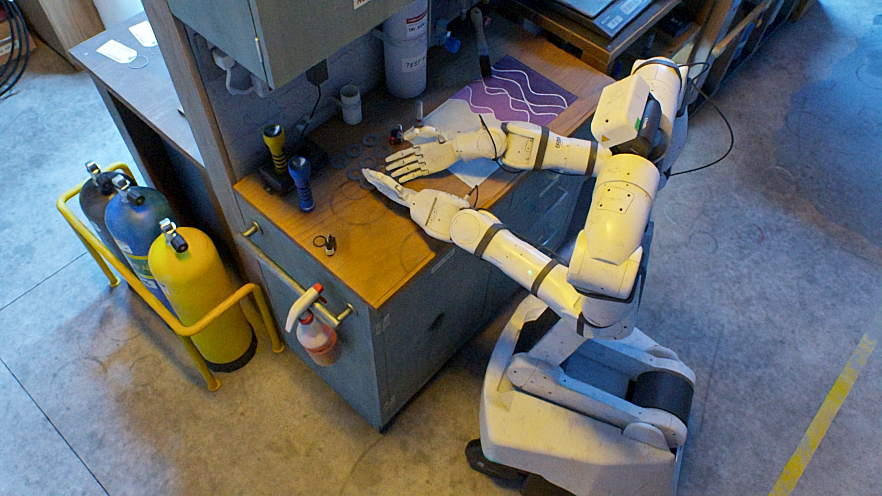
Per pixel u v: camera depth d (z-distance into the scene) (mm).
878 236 2731
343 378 2082
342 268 1515
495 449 1862
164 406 2242
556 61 1939
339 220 1591
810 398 2324
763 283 2589
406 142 1741
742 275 2607
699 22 2479
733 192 2847
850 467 2191
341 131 1757
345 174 1673
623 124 1087
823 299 2555
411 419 2241
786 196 2842
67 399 2247
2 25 3033
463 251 1759
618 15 1963
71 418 2210
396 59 1726
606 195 1094
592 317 1236
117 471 2118
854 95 3211
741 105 3153
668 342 2432
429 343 1999
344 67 1712
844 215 2789
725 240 2701
